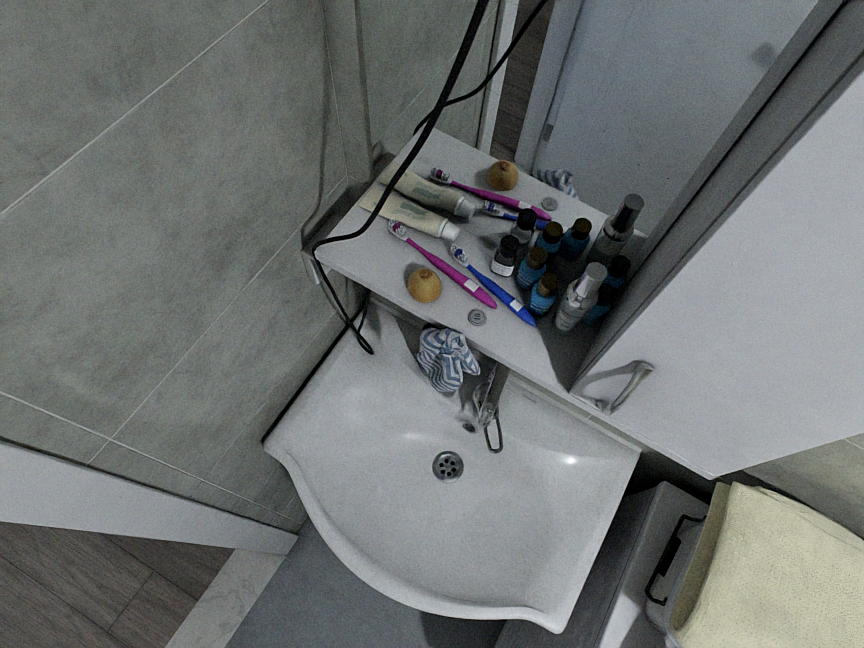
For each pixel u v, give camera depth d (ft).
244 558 5.461
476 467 3.696
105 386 1.822
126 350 1.825
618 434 3.421
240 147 1.821
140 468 2.281
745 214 1.033
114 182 1.443
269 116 1.874
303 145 2.150
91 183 1.383
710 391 1.587
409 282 2.208
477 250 2.370
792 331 1.218
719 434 1.762
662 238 1.847
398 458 3.664
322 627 5.281
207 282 2.041
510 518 3.489
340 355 3.524
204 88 1.555
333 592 5.419
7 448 1.518
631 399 1.884
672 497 3.307
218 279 2.095
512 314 2.252
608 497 3.292
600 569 3.622
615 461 3.390
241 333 2.471
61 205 1.340
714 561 2.442
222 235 1.977
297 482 3.185
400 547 3.304
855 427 1.376
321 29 1.886
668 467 3.433
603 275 1.851
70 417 1.748
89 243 1.471
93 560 5.349
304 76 1.934
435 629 5.361
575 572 3.108
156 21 1.319
